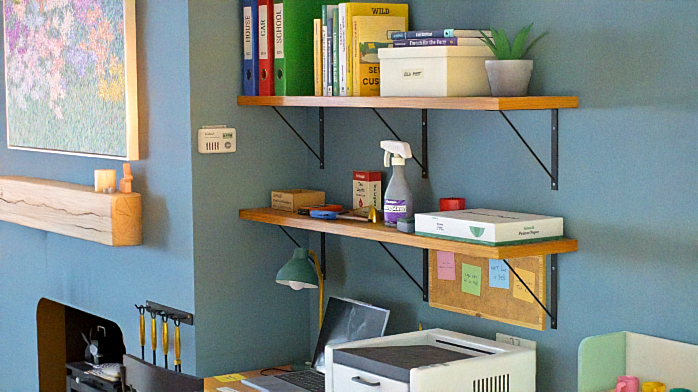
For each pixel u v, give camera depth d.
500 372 3.043
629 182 2.981
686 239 2.852
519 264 3.293
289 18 3.699
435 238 3.185
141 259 4.178
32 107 4.776
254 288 4.011
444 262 3.541
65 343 5.052
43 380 5.010
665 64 2.870
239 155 3.949
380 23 3.467
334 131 3.955
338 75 3.534
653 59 2.898
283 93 3.717
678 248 2.872
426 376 2.912
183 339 3.970
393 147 3.418
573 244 3.121
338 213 3.626
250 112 3.961
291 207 3.850
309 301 4.129
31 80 4.768
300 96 3.637
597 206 3.069
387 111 3.728
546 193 3.209
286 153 4.043
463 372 2.975
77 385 4.754
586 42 3.065
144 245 4.154
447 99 3.106
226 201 3.935
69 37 4.456
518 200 3.295
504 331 3.369
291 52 3.711
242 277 3.985
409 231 3.307
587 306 3.116
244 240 3.980
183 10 3.842
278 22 3.715
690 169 2.831
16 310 5.149
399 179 3.412
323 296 4.061
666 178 2.889
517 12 3.255
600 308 3.081
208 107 3.879
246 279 3.993
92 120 4.338
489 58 3.228
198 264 3.896
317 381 3.588
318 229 3.601
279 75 3.760
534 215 3.191
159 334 4.104
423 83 3.221
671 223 2.885
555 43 3.151
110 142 4.230
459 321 3.518
